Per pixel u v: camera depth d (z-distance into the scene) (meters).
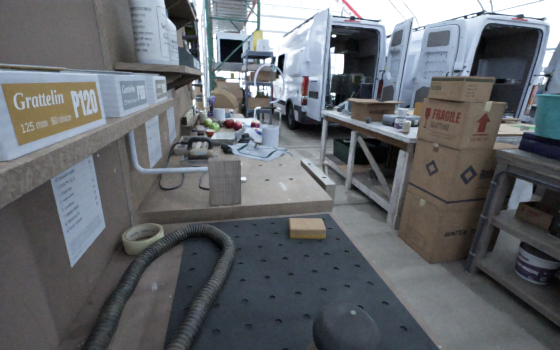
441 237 1.984
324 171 1.275
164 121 1.264
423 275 1.919
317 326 0.338
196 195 0.927
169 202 0.868
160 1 0.714
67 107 0.213
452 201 1.886
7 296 0.326
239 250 0.677
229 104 4.635
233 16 8.319
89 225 0.529
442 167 1.900
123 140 0.725
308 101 5.849
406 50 5.220
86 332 0.448
